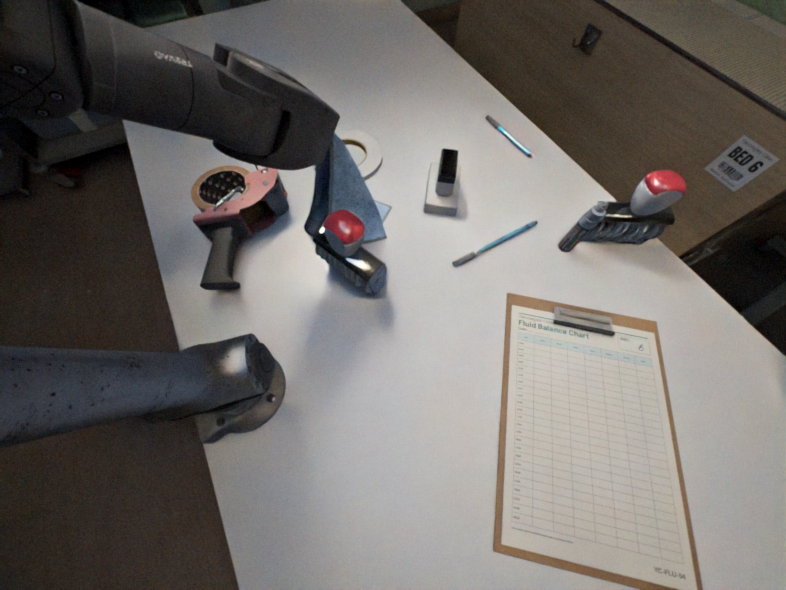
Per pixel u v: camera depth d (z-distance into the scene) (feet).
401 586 1.109
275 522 1.183
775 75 2.538
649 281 1.670
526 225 1.780
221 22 2.723
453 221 1.821
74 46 0.722
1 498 3.267
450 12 7.515
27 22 0.581
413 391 1.401
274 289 1.609
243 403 1.196
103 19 0.669
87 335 4.044
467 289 1.629
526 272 1.681
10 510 3.224
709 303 1.620
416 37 2.676
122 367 0.626
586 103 2.572
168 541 3.137
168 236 1.739
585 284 1.655
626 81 2.254
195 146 2.052
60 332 4.055
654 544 1.164
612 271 1.693
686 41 2.742
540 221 1.833
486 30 3.152
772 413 1.388
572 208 1.881
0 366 0.420
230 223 1.584
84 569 3.031
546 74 2.777
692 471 1.283
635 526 1.187
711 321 1.576
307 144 1.113
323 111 1.069
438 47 2.615
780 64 2.613
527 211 1.864
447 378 1.428
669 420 1.358
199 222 1.556
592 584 1.121
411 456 1.288
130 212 4.921
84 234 4.724
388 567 1.131
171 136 2.088
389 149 2.073
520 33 2.835
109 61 0.671
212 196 1.778
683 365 1.475
